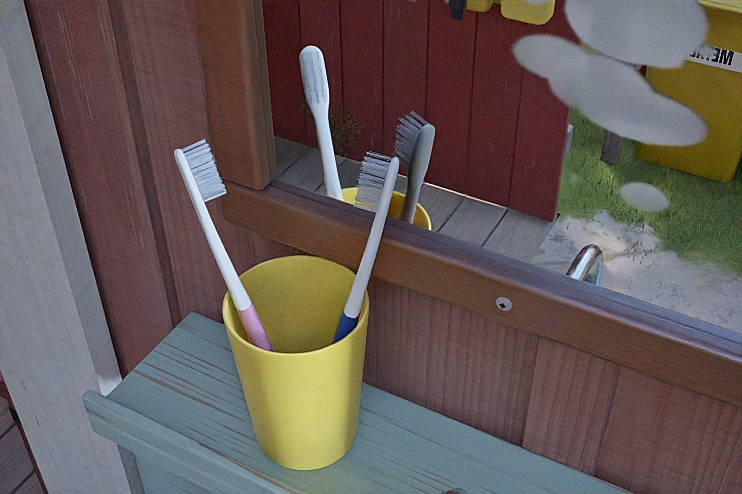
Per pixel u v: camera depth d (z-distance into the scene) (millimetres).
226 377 567
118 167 563
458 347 522
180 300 635
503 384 521
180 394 557
